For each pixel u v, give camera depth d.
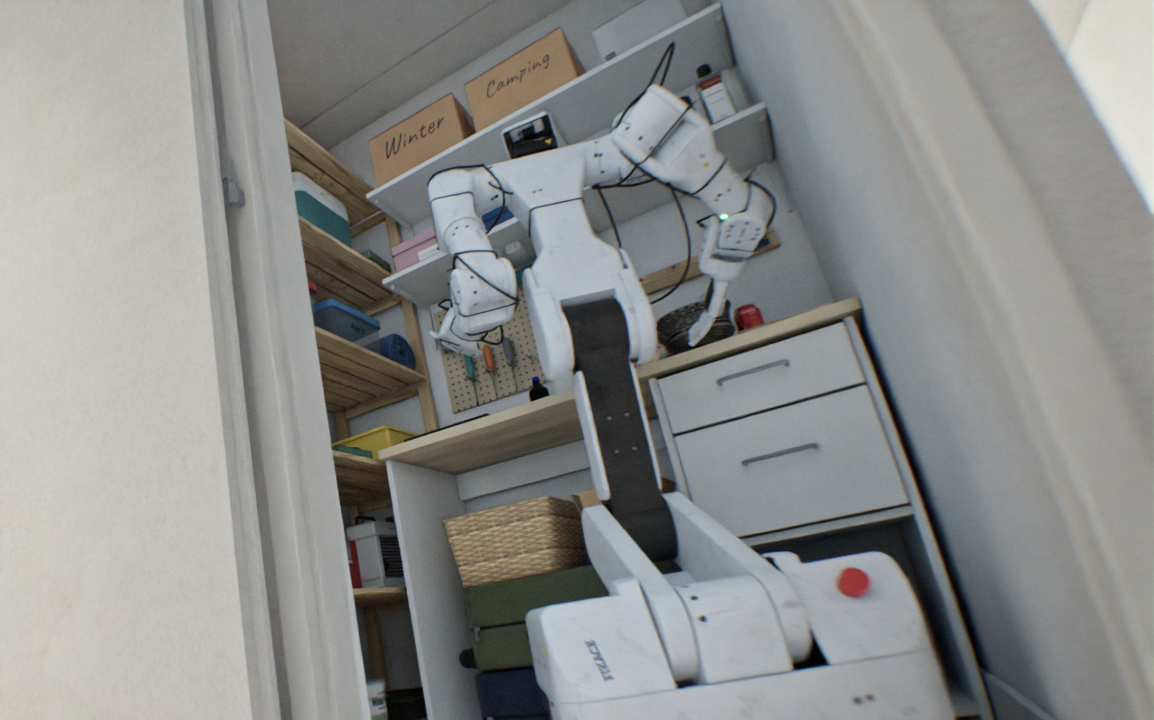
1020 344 0.538
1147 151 2.665
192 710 0.916
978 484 0.916
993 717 1.239
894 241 0.944
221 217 1.095
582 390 1.421
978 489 0.925
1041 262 0.529
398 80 2.774
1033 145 0.548
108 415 1.112
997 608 1.022
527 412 1.825
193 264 1.069
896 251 0.953
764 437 1.498
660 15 2.015
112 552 1.051
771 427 1.492
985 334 0.620
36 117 1.408
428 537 2.154
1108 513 0.482
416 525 2.115
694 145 1.276
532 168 1.605
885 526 1.717
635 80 2.136
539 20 2.564
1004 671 1.099
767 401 1.505
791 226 1.956
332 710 0.911
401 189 2.536
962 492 1.033
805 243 1.928
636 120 1.306
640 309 1.384
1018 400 0.548
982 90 0.575
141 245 1.145
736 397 1.544
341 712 0.911
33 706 1.087
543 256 1.512
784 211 1.973
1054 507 0.574
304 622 0.928
